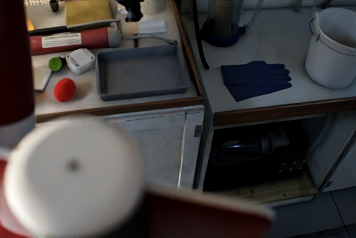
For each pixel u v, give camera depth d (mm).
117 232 224
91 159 230
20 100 434
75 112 967
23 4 419
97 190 217
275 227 1799
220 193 1790
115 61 1114
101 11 1241
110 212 211
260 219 269
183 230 298
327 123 1658
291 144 1976
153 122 1022
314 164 1816
